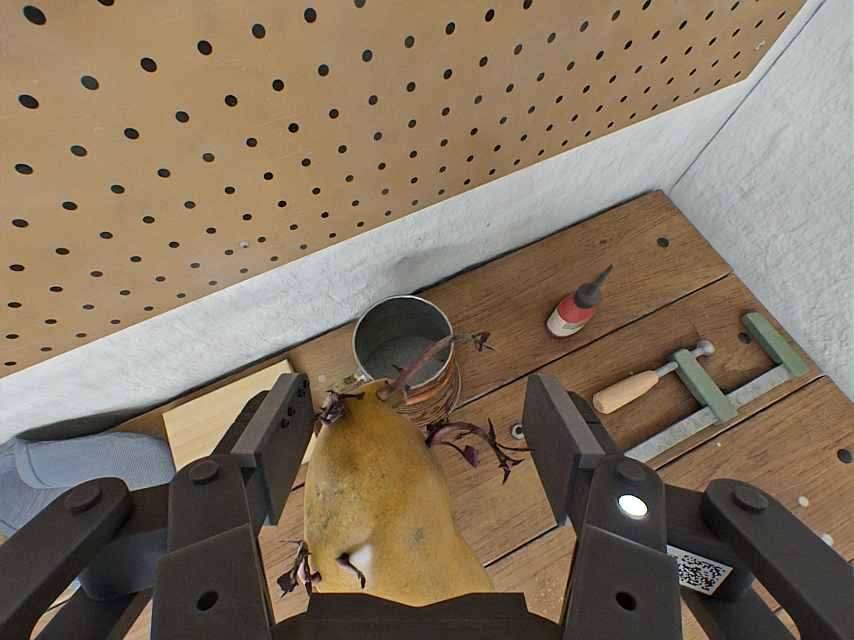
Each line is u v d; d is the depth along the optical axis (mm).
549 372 478
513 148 329
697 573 71
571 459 83
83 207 212
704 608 72
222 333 415
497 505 425
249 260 303
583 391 469
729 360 481
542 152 352
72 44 155
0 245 209
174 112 192
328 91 217
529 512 422
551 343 492
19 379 339
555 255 538
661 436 435
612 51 286
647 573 52
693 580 72
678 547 71
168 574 51
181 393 487
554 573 402
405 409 385
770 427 452
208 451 428
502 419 458
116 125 186
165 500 75
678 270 527
